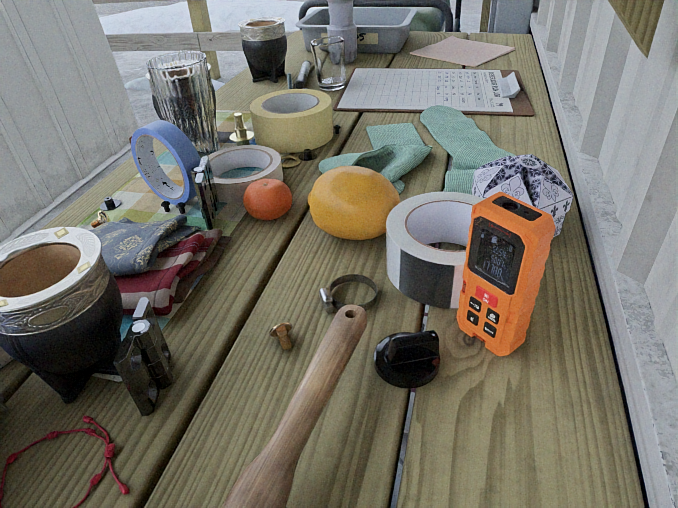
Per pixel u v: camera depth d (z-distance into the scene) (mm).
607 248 418
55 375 326
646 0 326
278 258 482
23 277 338
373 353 371
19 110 2170
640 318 350
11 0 2076
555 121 767
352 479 292
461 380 346
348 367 361
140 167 556
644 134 404
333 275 447
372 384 348
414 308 407
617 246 398
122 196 583
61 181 2448
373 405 333
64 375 335
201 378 359
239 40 3543
